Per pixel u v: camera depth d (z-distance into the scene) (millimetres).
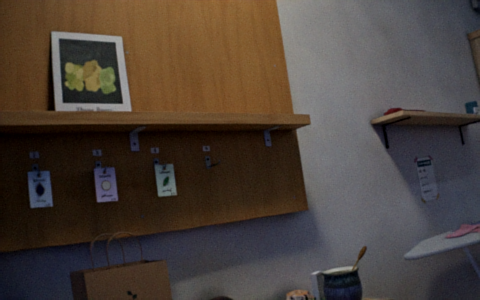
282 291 1523
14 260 1007
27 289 1013
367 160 1936
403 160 2105
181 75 1367
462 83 2657
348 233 1779
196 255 1346
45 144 1068
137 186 1212
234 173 1425
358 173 1883
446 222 2252
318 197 1713
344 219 1780
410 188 2100
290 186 1562
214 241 1395
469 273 2321
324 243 1688
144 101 1272
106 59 1201
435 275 2111
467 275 2304
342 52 1969
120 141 1204
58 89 1084
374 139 1994
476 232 1888
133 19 1293
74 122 1036
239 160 1447
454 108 2527
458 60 2685
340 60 1949
